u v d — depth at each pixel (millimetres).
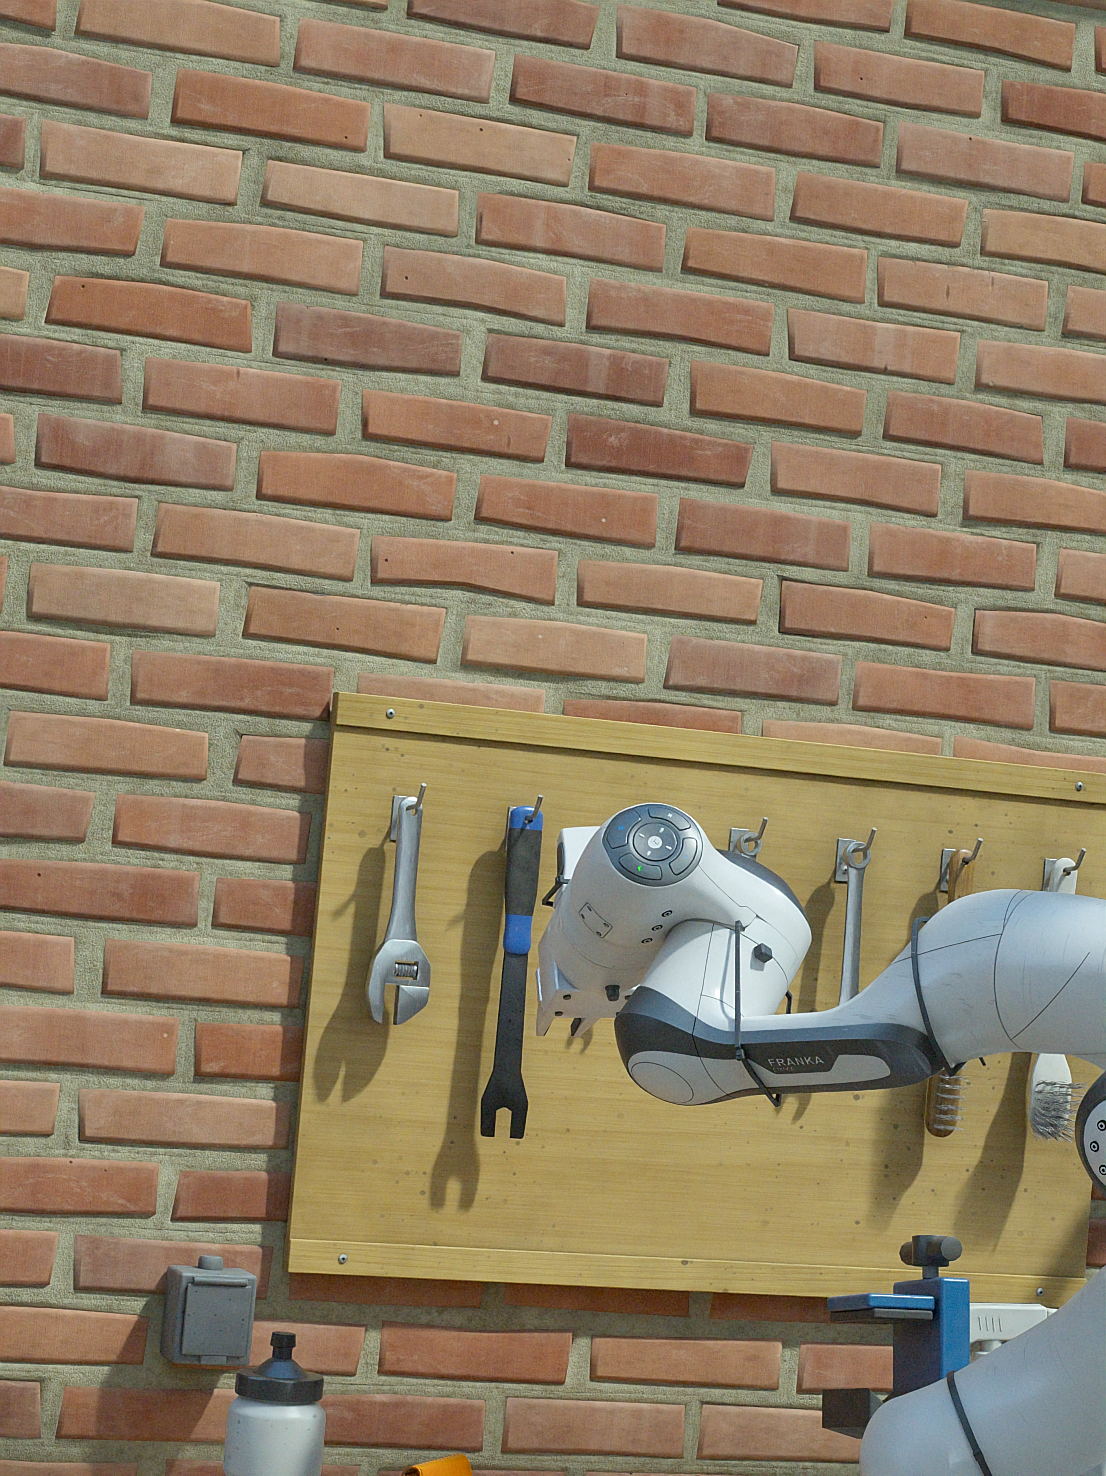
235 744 2973
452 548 3040
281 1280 2975
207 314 2969
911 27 3207
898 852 3161
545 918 3041
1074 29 3268
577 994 2535
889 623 3186
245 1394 2472
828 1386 3146
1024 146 3244
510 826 3002
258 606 2979
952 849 3179
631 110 3107
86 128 2938
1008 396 3236
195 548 2961
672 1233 3076
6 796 2898
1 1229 2893
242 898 2968
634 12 3111
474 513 3052
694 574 3119
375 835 2989
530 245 3073
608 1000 2550
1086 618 3260
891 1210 3151
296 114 2999
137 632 2944
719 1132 3094
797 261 3161
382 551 3017
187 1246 2944
